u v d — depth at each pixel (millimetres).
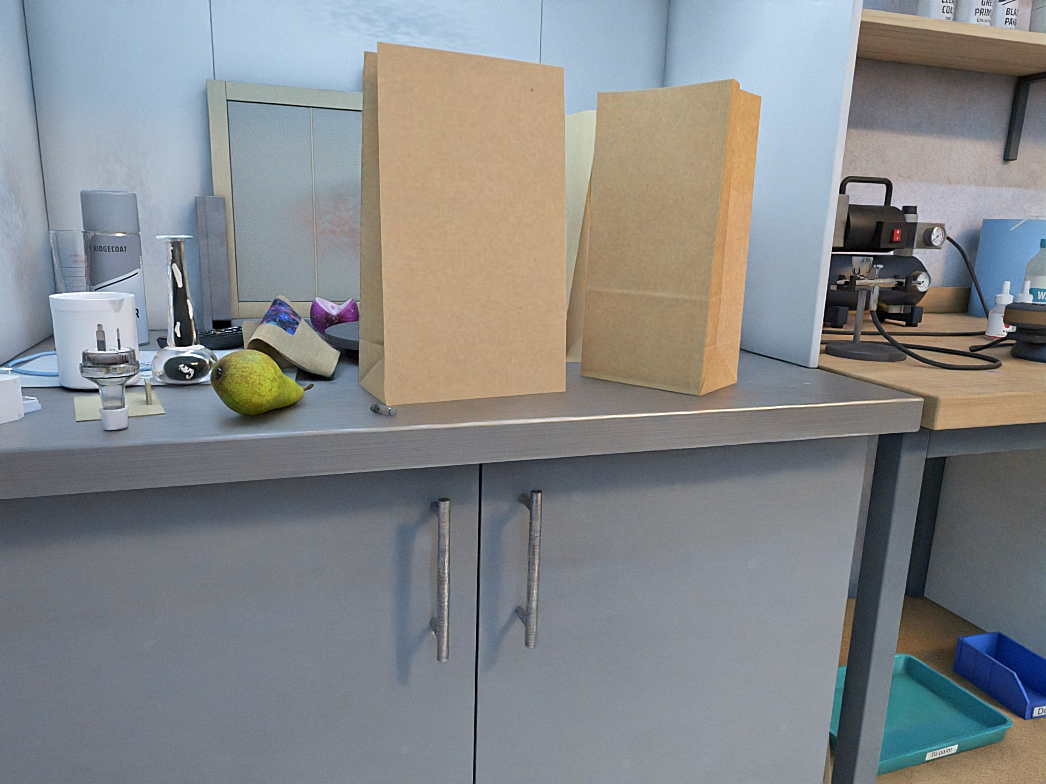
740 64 1116
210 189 1133
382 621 767
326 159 1156
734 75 1131
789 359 1039
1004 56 1542
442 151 723
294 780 774
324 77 1149
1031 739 1376
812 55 973
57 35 1034
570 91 1275
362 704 780
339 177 1167
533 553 756
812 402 805
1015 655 1557
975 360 1112
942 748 1303
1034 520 1630
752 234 1105
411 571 765
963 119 1711
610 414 727
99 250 965
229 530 697
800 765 1006
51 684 677
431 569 771
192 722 726
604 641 860
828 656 979
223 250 1125
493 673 822
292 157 1140
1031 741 1370
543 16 1233
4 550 641
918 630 1737
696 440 762
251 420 665
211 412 688
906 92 1647
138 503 667
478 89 730
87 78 1055
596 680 869
